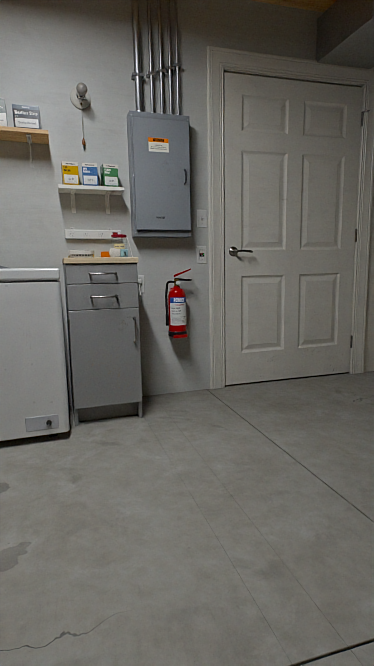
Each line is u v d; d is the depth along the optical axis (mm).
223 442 2055
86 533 1381
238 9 2658
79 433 2204
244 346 3001
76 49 2419
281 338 3082
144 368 2793
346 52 2720
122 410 2435
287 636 996
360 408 2505
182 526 1404
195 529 1387
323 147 2961
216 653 956
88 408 2374
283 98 2824
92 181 2425
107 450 1992
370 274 3226
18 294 1962
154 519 1446
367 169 3071
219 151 2729
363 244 3151
